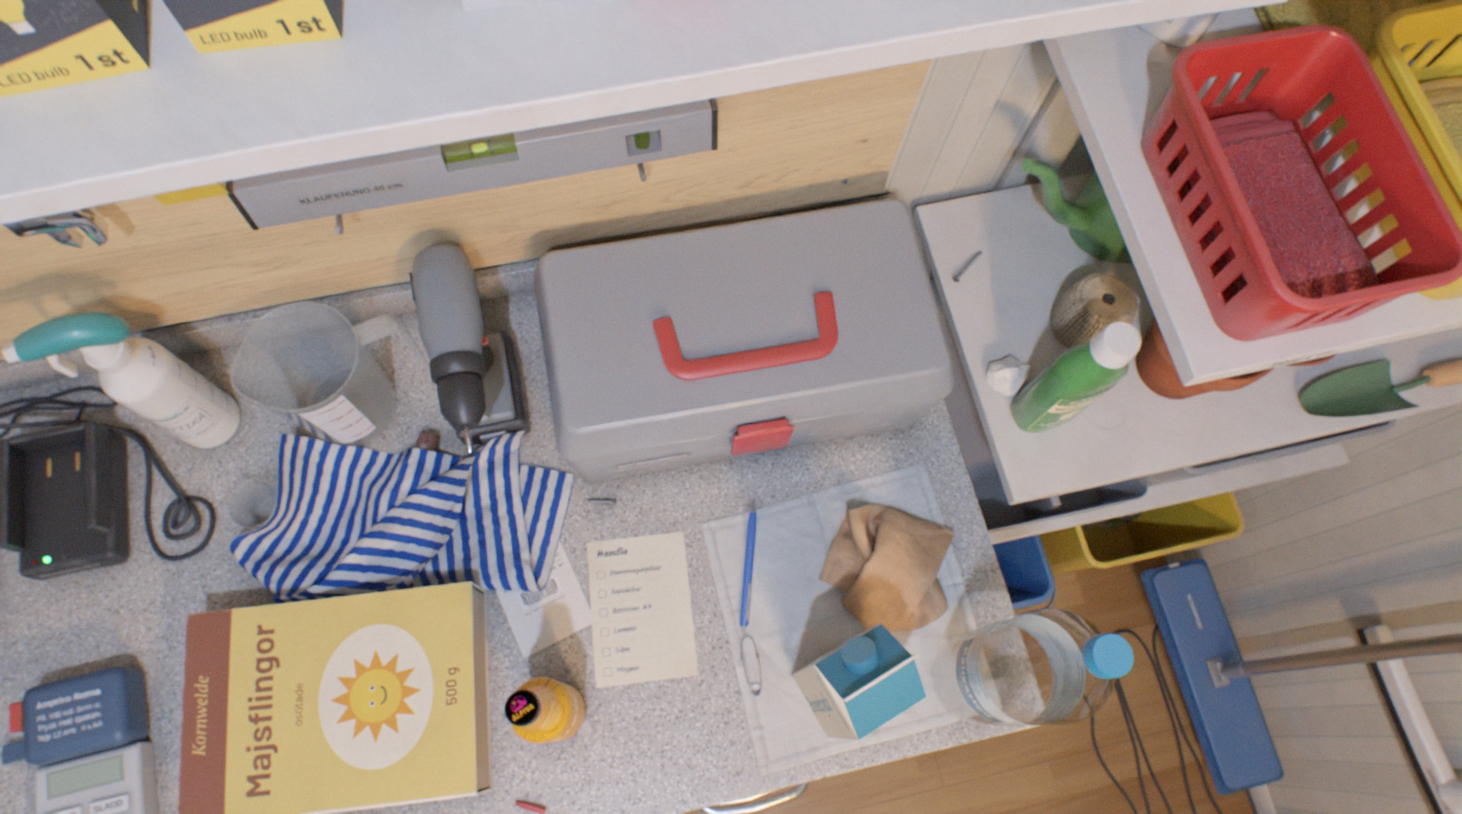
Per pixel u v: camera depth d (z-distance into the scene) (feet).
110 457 3.209
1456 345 3.475
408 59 1.294
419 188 2.563
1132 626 6.134
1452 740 4.210
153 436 3.347
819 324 2.906
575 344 2.893
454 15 1.320
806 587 3.222
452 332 2.776
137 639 3.121
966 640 2.832
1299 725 5.256
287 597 3.000
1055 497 4.015
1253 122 2.229
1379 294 1.858
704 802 3.001
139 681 3.022
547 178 2.637
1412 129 2.064
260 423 3.371
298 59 1.290
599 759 3.035
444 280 2.819
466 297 2.833
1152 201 2.236
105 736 2.870
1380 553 4.413
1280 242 2.067
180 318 3.108
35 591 3.162
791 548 3.266
